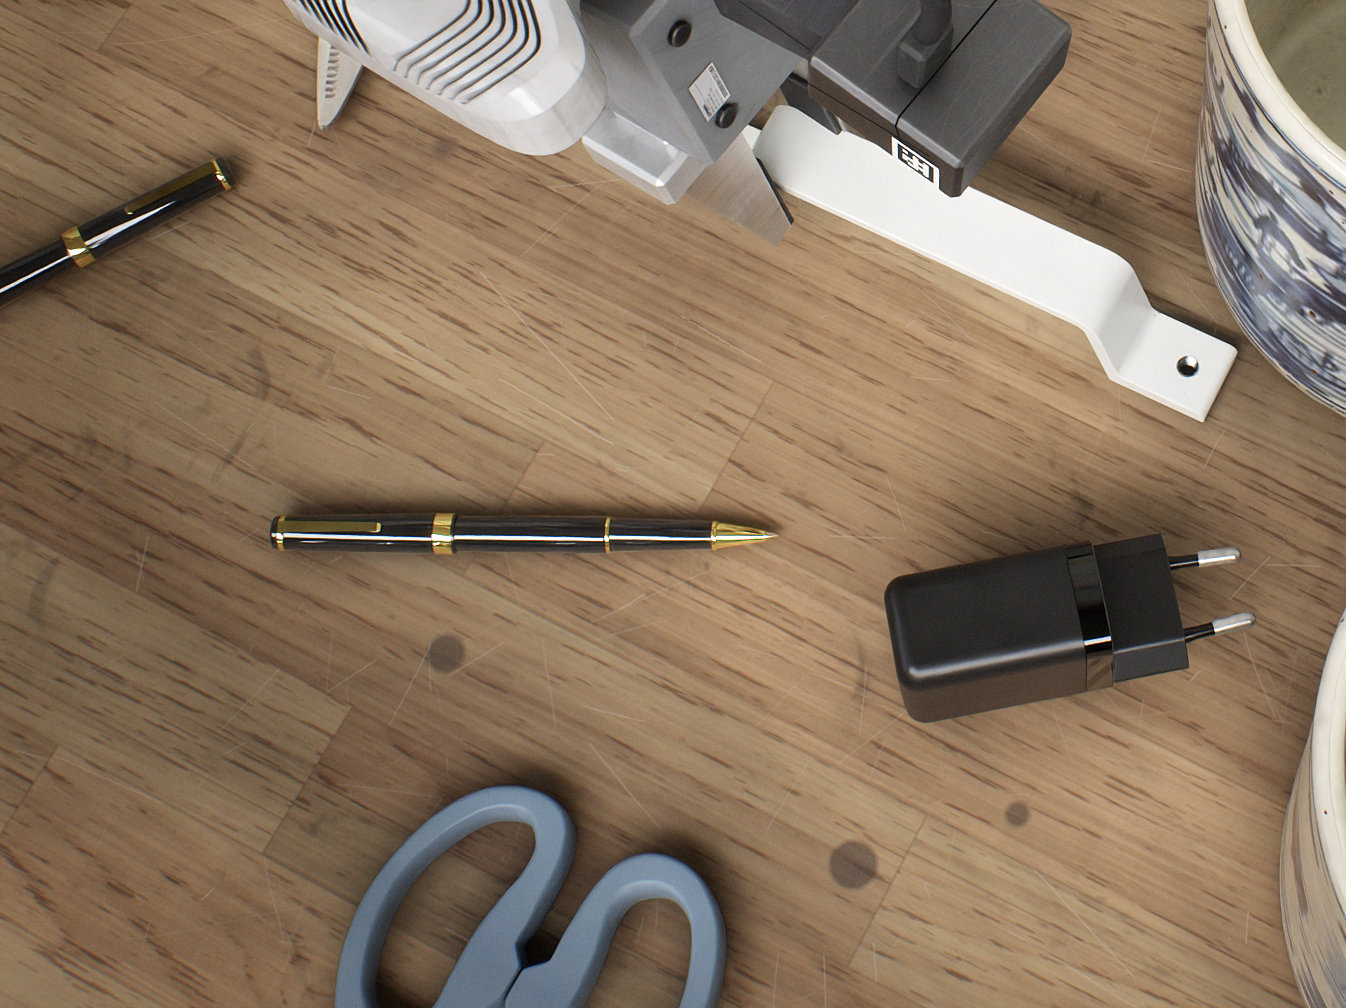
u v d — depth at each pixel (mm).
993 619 696
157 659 740
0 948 711
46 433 766
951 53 617
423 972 708
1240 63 642
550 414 767
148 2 818
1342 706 582
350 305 780
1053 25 621
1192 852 719
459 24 603
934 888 716
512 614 745
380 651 741
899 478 759
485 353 774
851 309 779
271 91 806
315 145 800
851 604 745
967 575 702
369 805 725
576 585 748
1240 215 711
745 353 774
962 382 770
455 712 734
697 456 762
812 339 775
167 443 764
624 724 733
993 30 620
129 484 760
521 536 744
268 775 728
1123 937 710
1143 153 797
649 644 741
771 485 759
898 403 768
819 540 752
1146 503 756
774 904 714
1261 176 674
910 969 708
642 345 775
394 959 709
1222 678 737
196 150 799
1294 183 655
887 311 778
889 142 624
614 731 732
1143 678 737
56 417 767
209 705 735
